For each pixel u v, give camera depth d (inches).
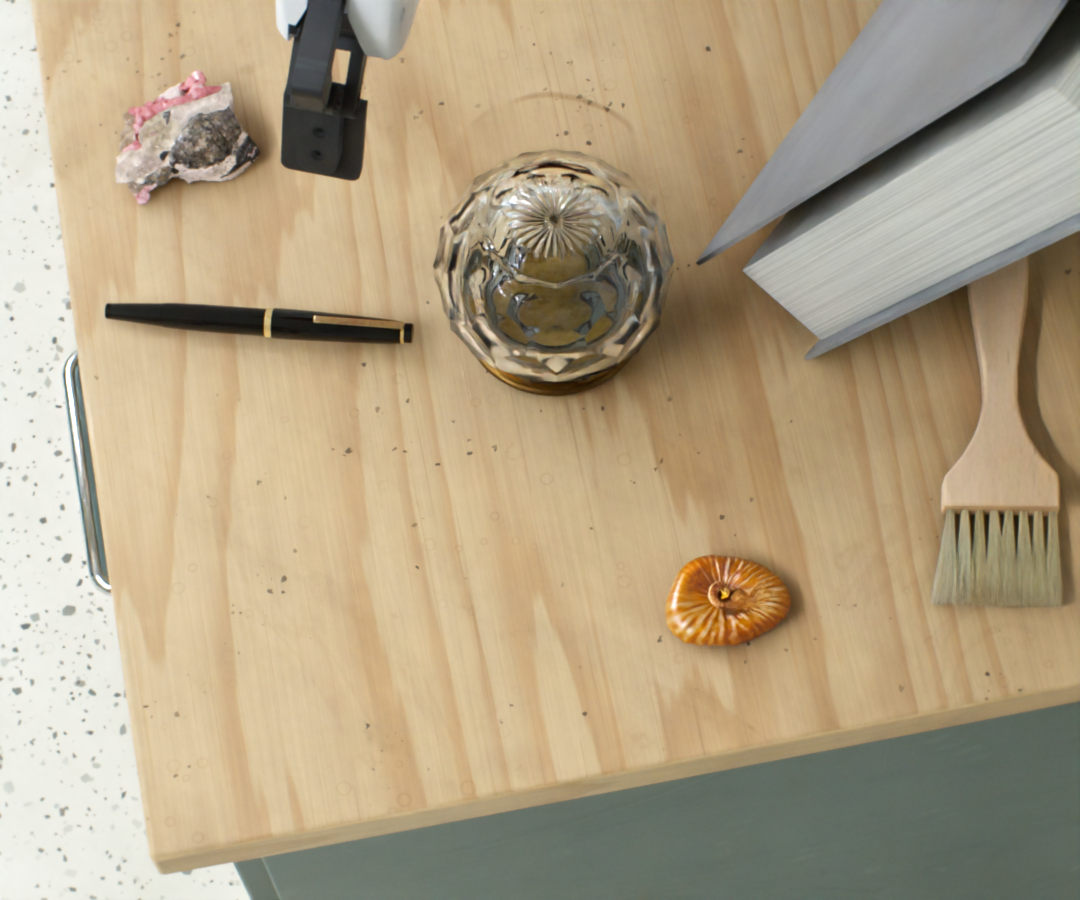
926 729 47.69
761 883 58.22
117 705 77.60
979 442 48.22
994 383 48.63
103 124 51.28
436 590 47.80
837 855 57.26
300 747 46.78
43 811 76.48
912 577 47.78
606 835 52.32
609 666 47.25
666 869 55.57
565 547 48.06
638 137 51.03
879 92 44.63
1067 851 61.10
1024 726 51.00
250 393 49.22
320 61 40.64
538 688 47.12
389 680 47.20
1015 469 48.02
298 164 43.92
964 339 49.44
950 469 48.51
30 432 80.73
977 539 47.78
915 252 44.14
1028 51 37.19
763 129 51.06
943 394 49.04
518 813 49.80
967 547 47.69
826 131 46.45
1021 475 47.98
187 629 47.59
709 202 50.51
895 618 47.50
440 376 49.29
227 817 46.34
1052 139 38.85
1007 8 40.23
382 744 46.78
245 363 49.43
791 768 50.53
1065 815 57.98
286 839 46.40
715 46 51.73
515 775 46.56
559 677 47.19
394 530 48.22
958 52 41.18
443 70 51.61
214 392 49.23
